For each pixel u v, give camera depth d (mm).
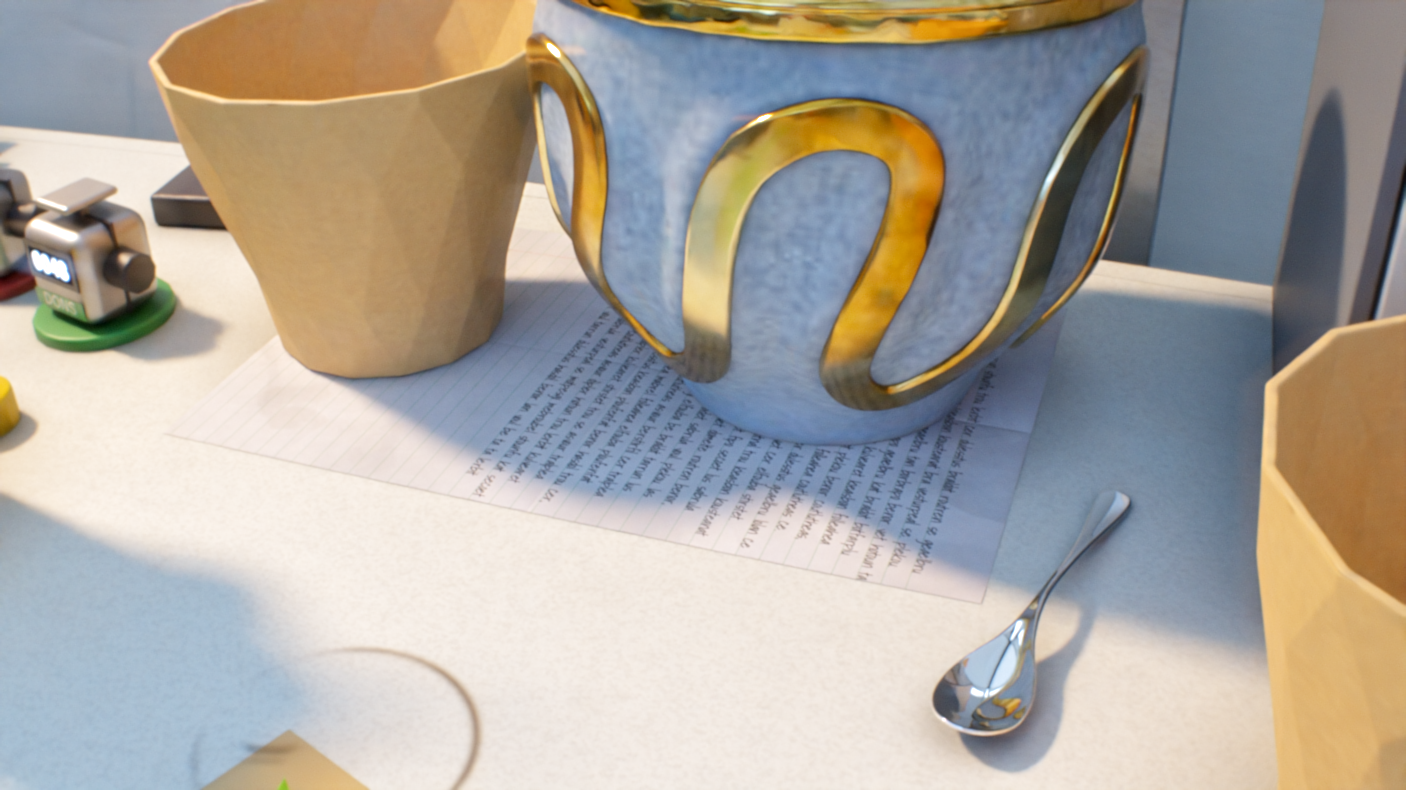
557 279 624
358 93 599
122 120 957
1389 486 344
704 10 384
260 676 413
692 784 377
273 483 496
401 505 485
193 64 541
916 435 517
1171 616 431
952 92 393
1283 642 282
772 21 379
